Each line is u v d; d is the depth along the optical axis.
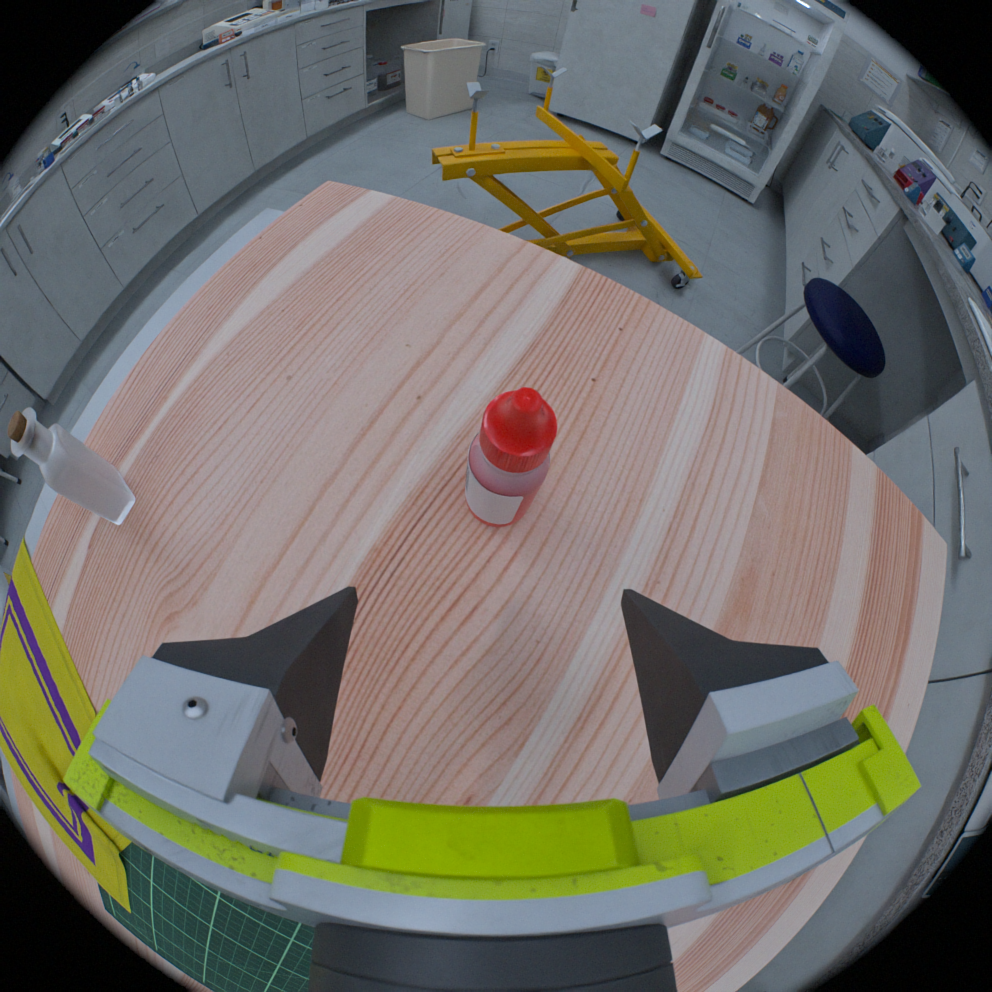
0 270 0.375
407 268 0.261
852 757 0.055
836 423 1.313
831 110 1.113
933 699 0.246
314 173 1.502
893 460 0.529
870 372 0.780
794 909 0.126
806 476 0.242
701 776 0.066
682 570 0.212
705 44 0.998
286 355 0.230
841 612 0.212
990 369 0.263
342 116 1.556
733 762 0.063
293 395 0.222
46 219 0.489
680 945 0.125
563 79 1.590
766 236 1.700
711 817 0.054
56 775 0.099
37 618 0.147
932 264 0.472
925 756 0.203
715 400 0.251
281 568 0.191
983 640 0.200
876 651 0.205
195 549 0.188
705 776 0.065
